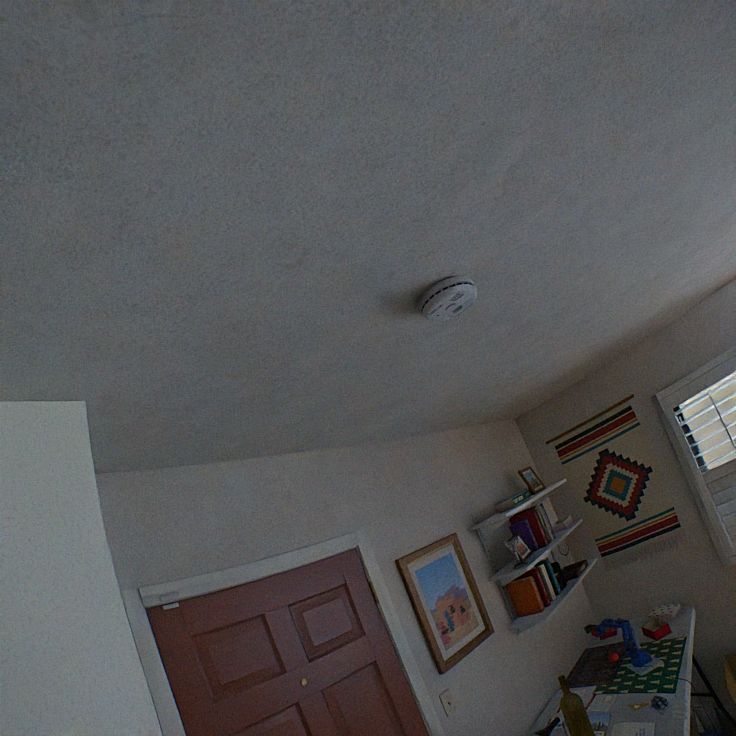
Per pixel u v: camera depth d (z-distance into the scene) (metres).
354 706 1.258
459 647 1.666
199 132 0.394
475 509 2.260
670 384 2.275
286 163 0.480
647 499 2.329
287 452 1.664
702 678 1.831
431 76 0.421
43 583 0.558
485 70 0.428
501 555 2.202
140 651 0.956
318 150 0.479
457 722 1.445
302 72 0.372
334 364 1.068
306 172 0.505
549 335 1.506
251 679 1.124
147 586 1.076
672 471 2.238
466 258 0.827
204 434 1.183
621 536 2.432
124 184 0.411
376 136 0.486
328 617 1.413
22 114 0.289
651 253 1.134
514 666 1.814
